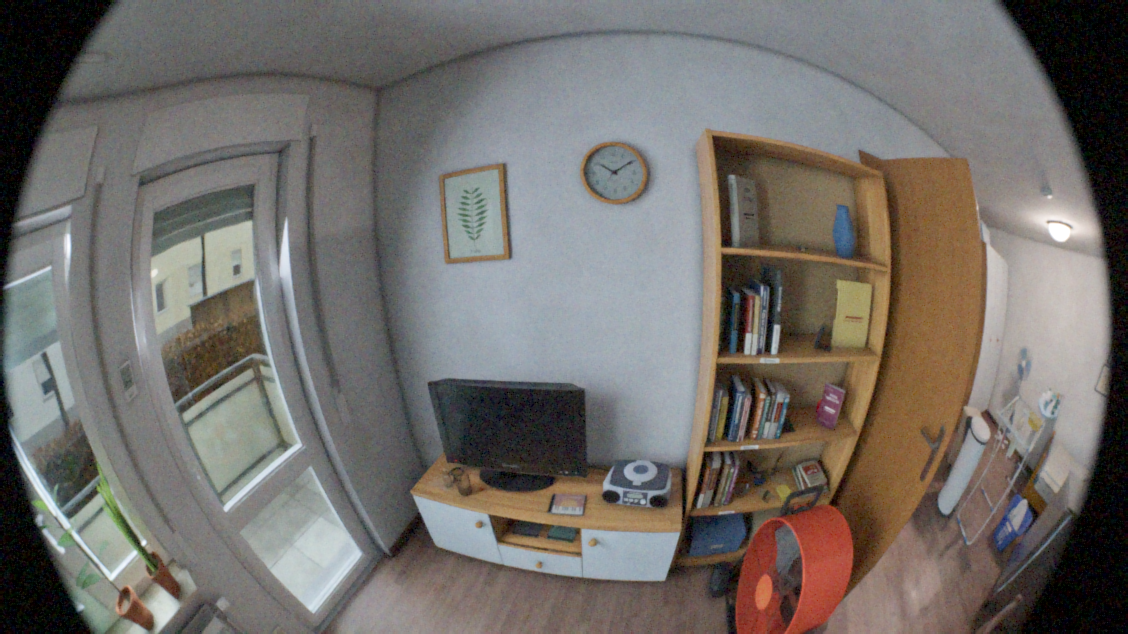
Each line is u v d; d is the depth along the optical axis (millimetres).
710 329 1147
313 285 1225
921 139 595
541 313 1524
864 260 943
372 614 1080
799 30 554
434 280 1600
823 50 605
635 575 1355
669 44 1021
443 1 667
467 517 1457
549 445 1483
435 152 1411
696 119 1126
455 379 1542
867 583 672
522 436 1494
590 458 1689
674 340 1423
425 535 1770
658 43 1031
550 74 1193
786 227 1148
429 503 1497
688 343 1412
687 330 1398
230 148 589
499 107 1287
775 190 1115
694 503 1372
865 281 1022
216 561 372
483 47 1157
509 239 1460
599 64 1133
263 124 712
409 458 1882
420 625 1097
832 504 1228
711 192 976
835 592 484
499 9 815
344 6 442
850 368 1176
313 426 1298
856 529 865
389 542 1565
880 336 903
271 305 1060
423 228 1536
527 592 1399
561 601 1335
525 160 1342
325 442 1331
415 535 1759
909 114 536
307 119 962
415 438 1945
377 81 1235
